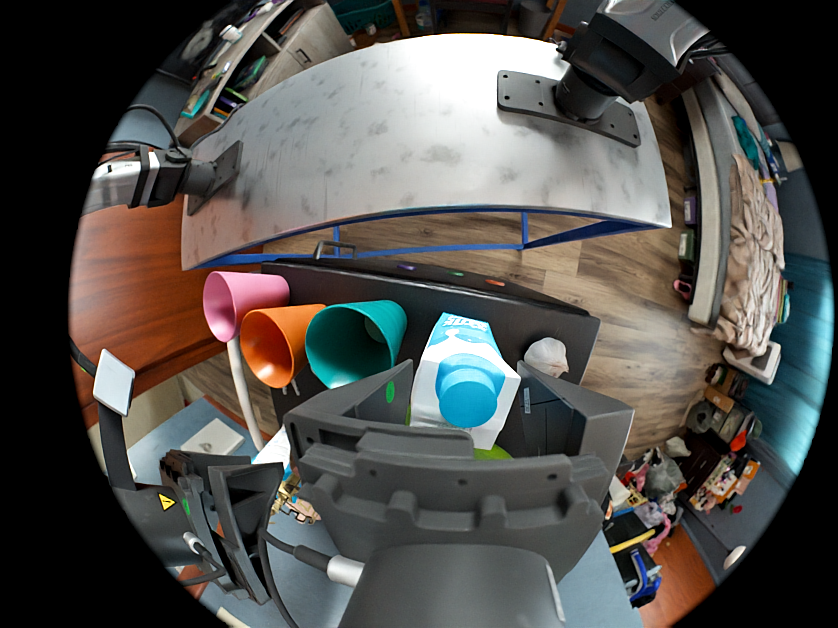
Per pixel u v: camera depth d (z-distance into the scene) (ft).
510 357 0.851
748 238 1.223
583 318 0.808
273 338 0.654
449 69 0.563
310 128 0.630
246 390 0.867
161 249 1.197
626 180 0.634
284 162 0.664
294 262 0.887
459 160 0.664
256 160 0.654
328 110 0.611
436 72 0.569
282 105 0.586
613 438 0.178
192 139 0.985
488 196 0.689
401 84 0.586
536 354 0.731
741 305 1.497
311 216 0.718
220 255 0.798
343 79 0.569
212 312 0.536
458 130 0.636
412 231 3.419
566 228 3.297
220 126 0.539
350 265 0.966
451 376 0.374
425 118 0.627
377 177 0.684
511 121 0.617
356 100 0.603
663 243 3.191
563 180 0.660
